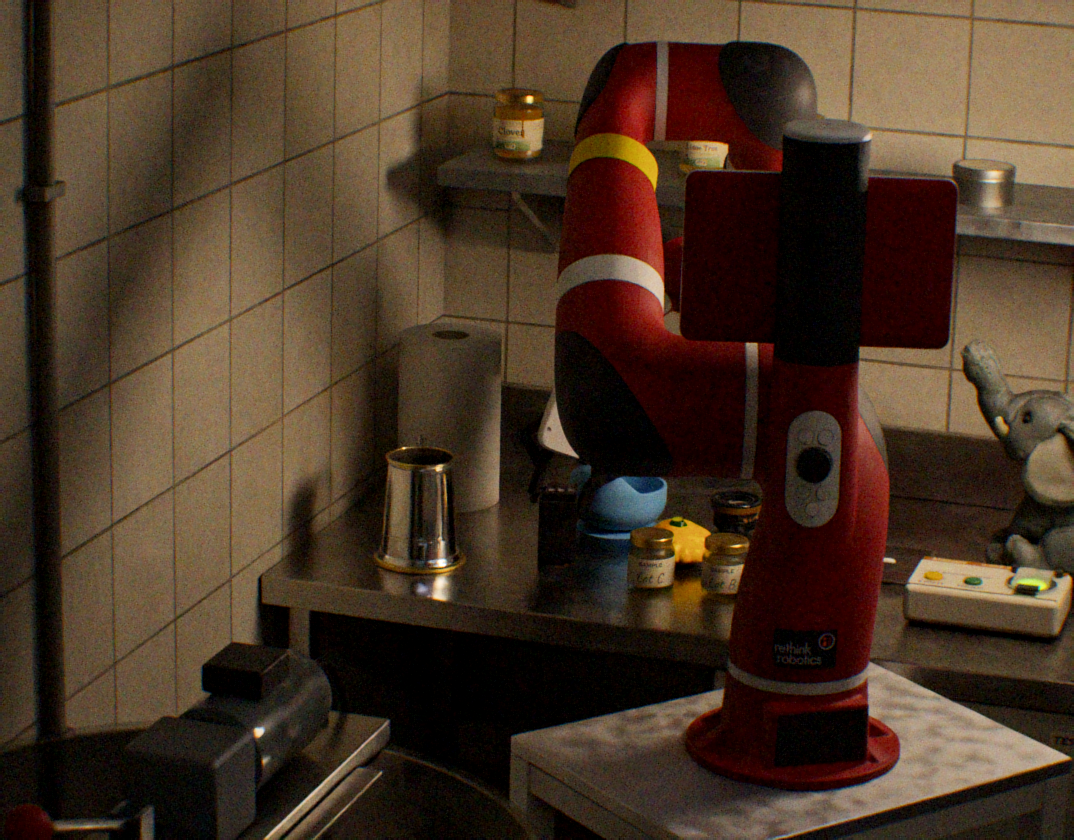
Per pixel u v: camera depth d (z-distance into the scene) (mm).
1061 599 3126
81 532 2813
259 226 3165
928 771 2693
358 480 3558
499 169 3475
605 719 2804
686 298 2645
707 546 3237
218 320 3085
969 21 3482
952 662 3057
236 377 3150
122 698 2947
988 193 3337
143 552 2961
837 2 3528
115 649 2919
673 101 2916
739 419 2671
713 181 2614
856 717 2668
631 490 3418
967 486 3612
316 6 3250
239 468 3186
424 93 3633
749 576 2678
